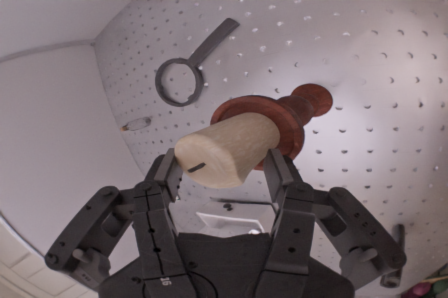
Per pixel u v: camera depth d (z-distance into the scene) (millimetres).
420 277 308
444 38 104
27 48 276
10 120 322
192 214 768
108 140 681
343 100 280
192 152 95
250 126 109
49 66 413
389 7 131
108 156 679
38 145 432
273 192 99
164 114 519
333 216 82
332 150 336
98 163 641
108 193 70
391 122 251
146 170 766
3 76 245
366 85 245
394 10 130
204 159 95
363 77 240
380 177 305
